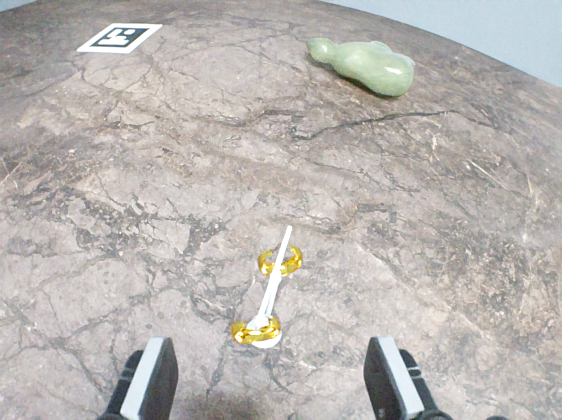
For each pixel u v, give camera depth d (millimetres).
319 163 296
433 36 565
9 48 380
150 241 229
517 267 257
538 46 527
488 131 380
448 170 317
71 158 265
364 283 232
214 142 295
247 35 436
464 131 367
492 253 262
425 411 80
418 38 537
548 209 312
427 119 367
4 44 385
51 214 229
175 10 484
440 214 280
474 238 270
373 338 108
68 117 298
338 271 235
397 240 258
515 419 178
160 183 261
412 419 78
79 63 364
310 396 182
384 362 96
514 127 405
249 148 296
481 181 317
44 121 291
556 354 209
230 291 216
